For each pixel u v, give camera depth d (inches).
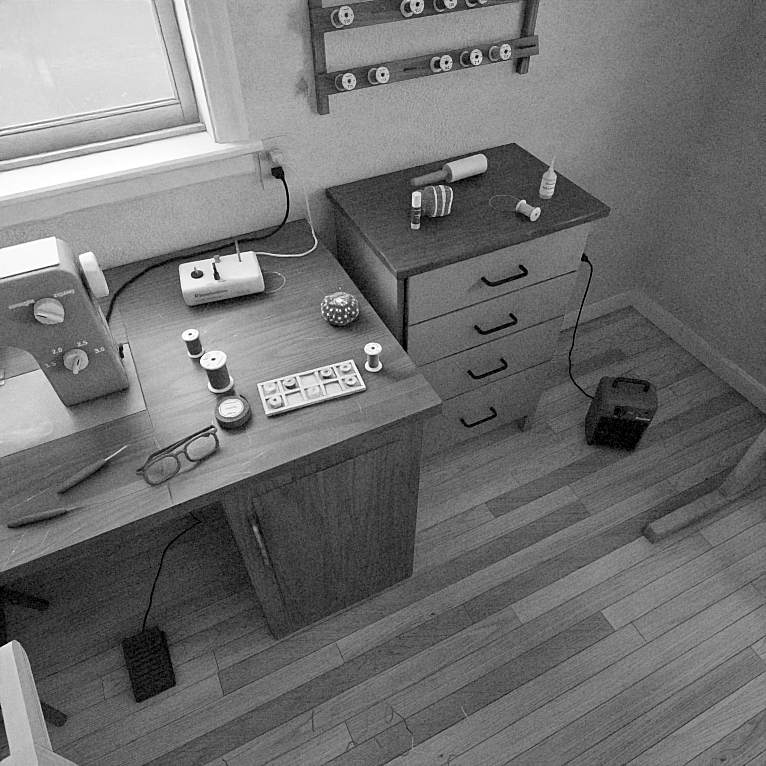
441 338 53.28
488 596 60.08
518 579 61.30
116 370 38.36
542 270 53.18
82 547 32.43
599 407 68.17
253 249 51.28
